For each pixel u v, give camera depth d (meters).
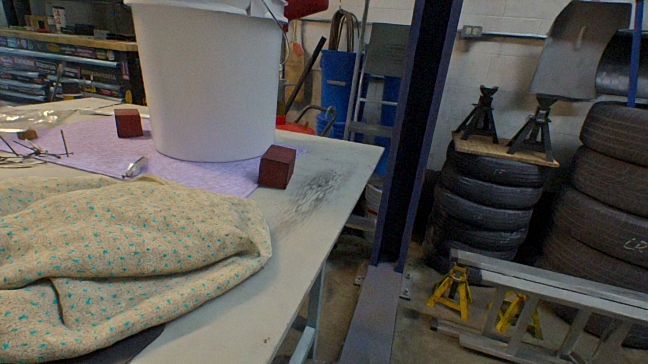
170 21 0.536
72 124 0.799
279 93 1.501
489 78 1.969
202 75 0.572
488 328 1.427
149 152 0.668
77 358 0.248
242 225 0.391
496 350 1.387
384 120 1.854
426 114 1.451
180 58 0.559
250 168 0.637
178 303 0.287
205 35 0.546
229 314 0.304
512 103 1.978
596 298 1.217
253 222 0.413
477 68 1.970
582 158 1.563
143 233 0.323
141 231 0.324
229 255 0.356
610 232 1.413
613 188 1.406
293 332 1.415
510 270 1.286
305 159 0.729
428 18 1.322
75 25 2.524
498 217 1.630
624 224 1.371
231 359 0.262
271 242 0.418
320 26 2.156
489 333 1.434
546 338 1.514
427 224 2.000
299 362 0.985
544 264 1.736
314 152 0.782
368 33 2.084
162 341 0.271
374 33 1.665
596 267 1.477
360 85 1.763
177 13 0.530
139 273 0.302
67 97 1.374
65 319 0.259
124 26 2.600
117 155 0.637
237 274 0.329
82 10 2.666
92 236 0.293
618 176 1.388
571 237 1.597
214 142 0.627
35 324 0.243
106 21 2.634
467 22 1.905
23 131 0.662
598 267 1.471
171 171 0.588
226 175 0.594
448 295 1.658
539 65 1.824
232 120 0.622
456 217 1.737
